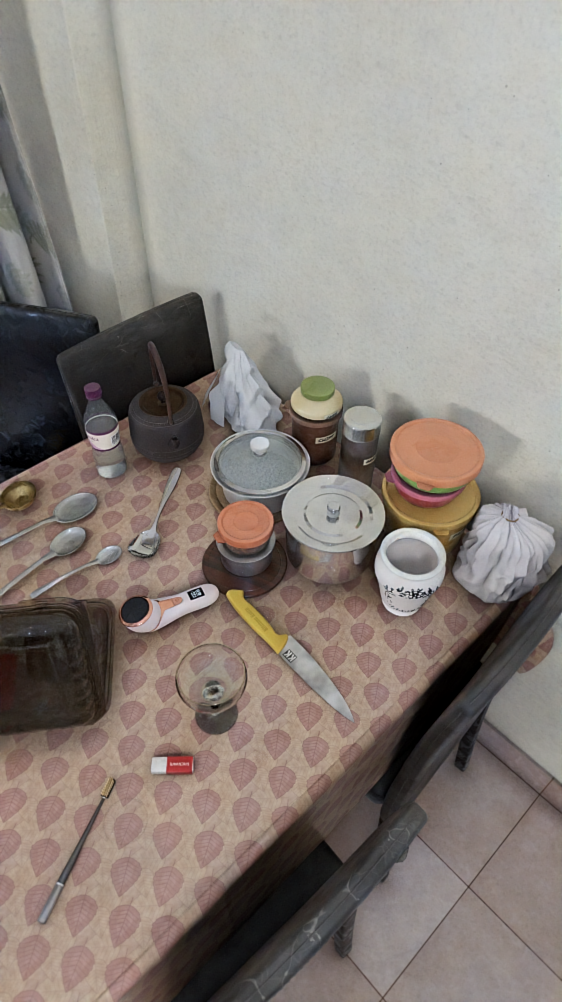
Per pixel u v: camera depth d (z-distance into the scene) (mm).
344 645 1118
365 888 715
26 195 1675
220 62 1237
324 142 1150
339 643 1120
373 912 1496
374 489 1368
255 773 972
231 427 1501
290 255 1364
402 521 1150
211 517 1315
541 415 1101
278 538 1278
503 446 1197
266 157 1273
